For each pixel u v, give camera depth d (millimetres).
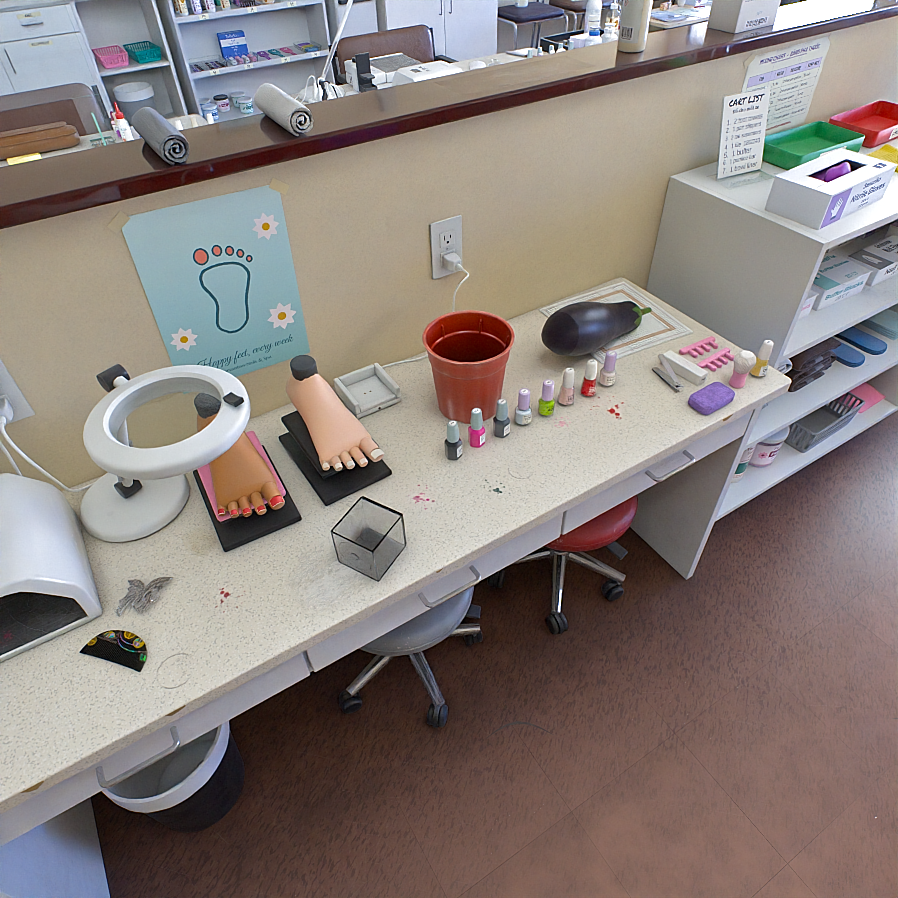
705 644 1629
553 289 1482
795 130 1558
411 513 1056
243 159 936
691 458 1250
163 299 1013
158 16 3793
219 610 934
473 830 1343
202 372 750
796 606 1699
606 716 1505
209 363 1122
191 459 657
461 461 1138
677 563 1771
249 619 922
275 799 1396
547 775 1416
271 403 1246
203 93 4487
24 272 889
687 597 1728
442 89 1122
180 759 1451
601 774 1415
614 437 1172
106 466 656
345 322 1226
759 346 1435
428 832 1342
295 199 1032
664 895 1253
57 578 858
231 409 703
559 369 1320
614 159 1346
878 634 1635
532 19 4885
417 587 974
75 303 948
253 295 1090
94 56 4049
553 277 1459
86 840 1285
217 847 1333
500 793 1392
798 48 1442
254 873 1298
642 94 1284
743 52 1339
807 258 1259
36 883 1022
